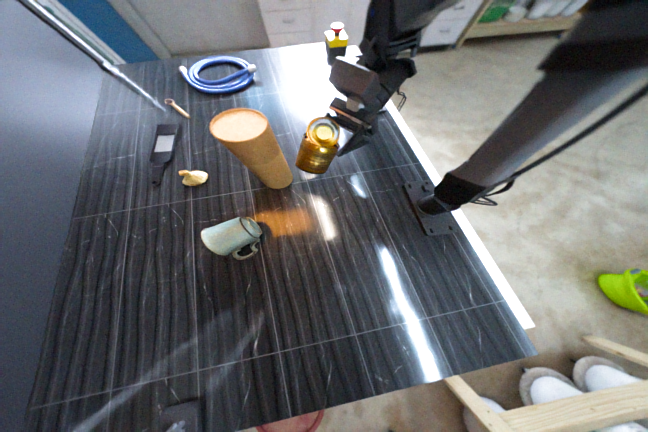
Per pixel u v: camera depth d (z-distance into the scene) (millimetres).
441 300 315
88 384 271
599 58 105
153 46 1764
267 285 323
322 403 264
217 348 288
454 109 1655
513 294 322
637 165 1429
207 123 469
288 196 390
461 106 1670
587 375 862
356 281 326
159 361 282
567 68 117
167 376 275
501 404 891
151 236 356
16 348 266
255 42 1946
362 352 287
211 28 1769
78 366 279
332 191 395
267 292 319
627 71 104
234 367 279
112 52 1231
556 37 2099
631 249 1180
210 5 1604
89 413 259
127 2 1482
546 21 1846
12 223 296
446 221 360
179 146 440
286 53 584
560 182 1368
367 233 360
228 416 258
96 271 331
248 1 1616
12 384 254
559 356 964
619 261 1151
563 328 1012
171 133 445
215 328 299
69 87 439
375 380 274
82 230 360
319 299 315
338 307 311
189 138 450
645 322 1025
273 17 1446
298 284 324
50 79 406
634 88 1773
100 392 268
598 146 1500
